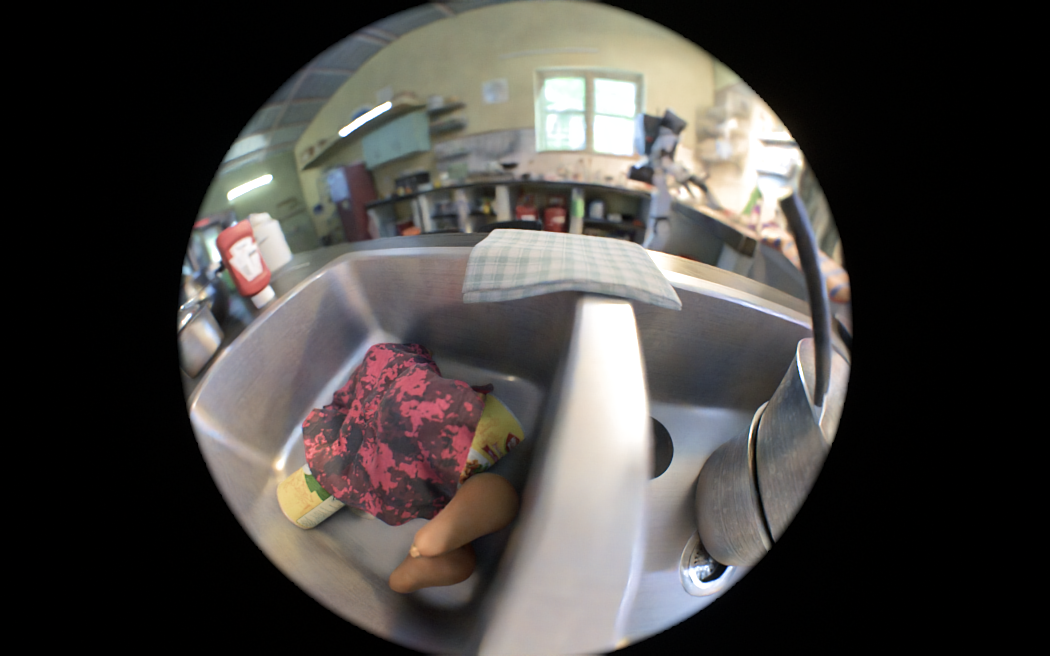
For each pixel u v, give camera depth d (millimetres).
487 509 149
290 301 235
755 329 170
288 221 3189
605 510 60
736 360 204
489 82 1554
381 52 1106
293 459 203
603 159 1951
